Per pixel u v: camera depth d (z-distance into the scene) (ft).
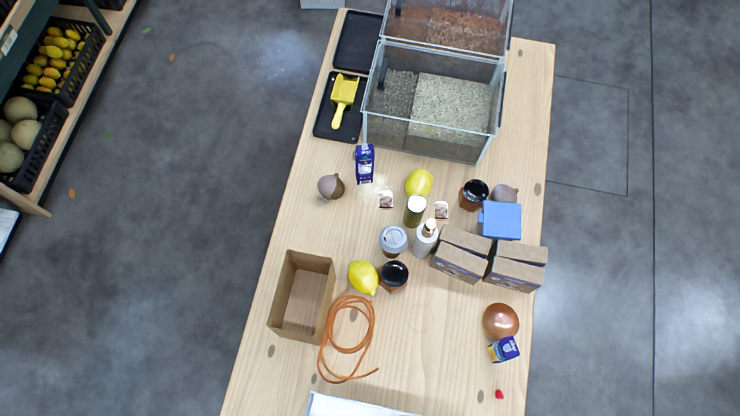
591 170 7.811
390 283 4.085
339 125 4.684
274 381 4.013
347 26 5.313
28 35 6.343
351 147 4.795
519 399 3.980
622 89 8.378
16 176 7.172
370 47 5.215
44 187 7.200
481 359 4.091
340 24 5.339
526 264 4.028
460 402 3.968
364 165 4.306
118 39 8.543
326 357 4.085
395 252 4.055
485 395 3.989
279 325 4.060
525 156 4.780
